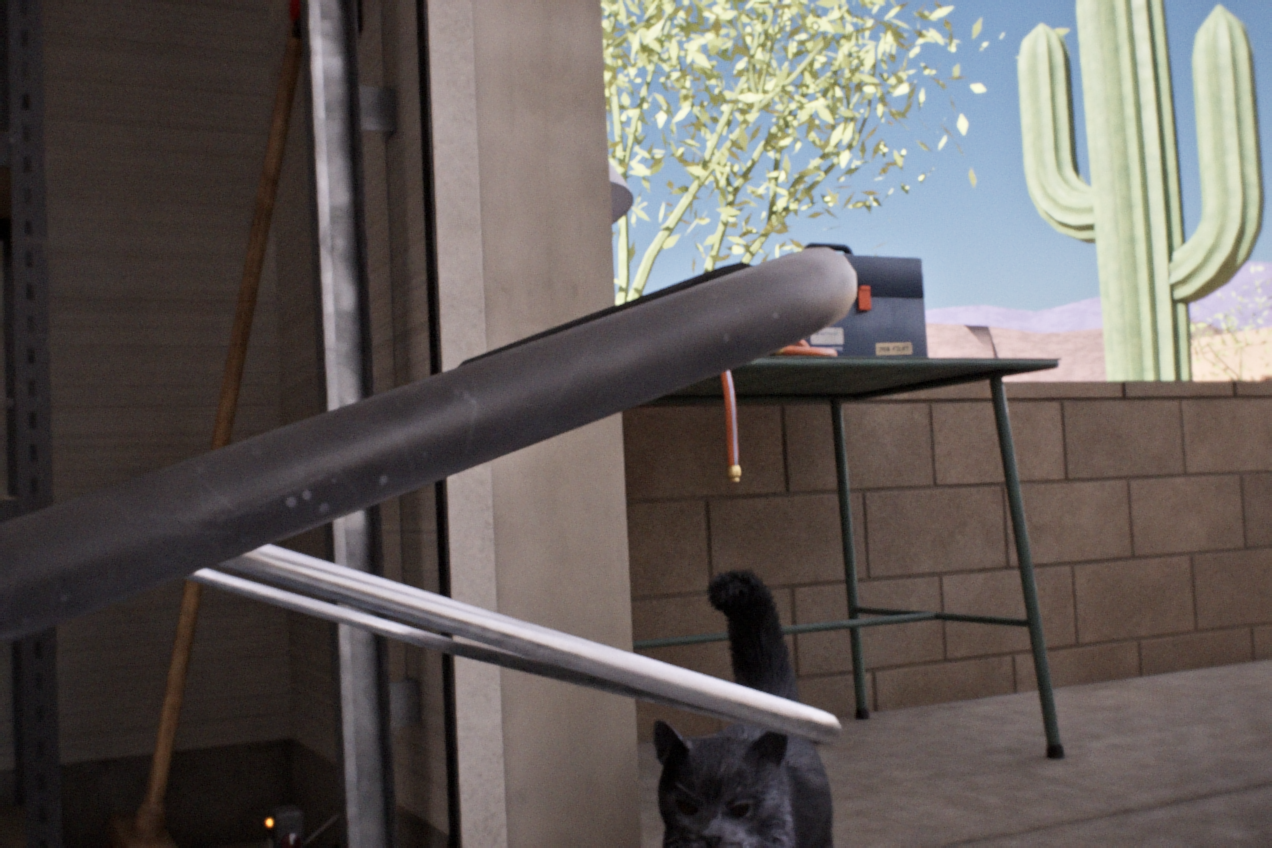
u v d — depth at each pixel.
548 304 1.512
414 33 1.504
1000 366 2.447
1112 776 2.287
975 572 3.271
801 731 0.370
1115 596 3.453
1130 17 6.987
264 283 2.192
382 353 1.644
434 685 1.483
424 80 1.465
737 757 1.143
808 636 3.052
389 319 1.614
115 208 2.102
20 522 0.259
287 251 2.123
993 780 2.303
